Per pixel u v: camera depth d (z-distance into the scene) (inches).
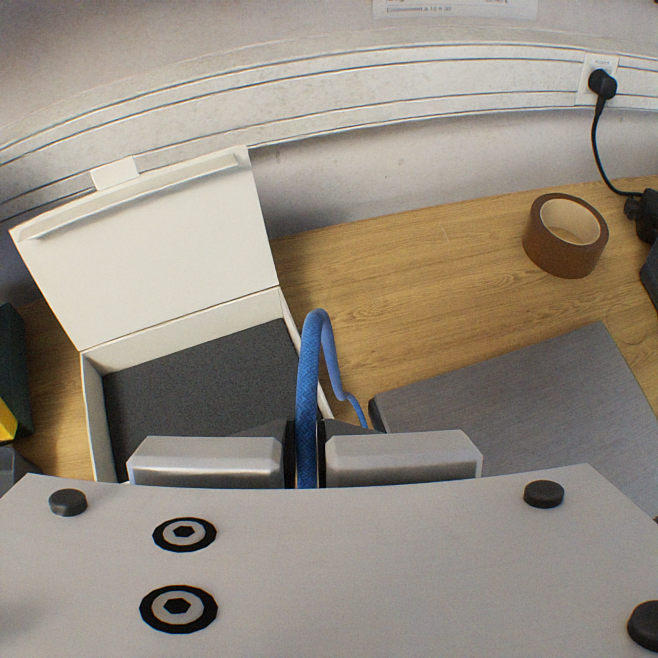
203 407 17.62
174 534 2.14
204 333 19.02
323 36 17.51
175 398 17.89
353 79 17.71
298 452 4.64
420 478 3.00
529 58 18.35
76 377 19.32
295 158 22.56
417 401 16.06
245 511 2.44
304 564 1.98
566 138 25.07
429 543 2.11
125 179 13.61
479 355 19.00
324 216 26.12
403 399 16.13
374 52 16.87
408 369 18.83
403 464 2.99
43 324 21.14
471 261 21.88
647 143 26.46
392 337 19.73
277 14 16.36
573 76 19.15
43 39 13.80
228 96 17.03
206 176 14.56
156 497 2.54
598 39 18.80
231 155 14.16
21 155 16.11
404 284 21.28
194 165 14.03
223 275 17.30
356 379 18.71
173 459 2.96
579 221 21.88
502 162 25.75
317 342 5.12
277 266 22.28
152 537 2.13
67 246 14.27
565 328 19.47
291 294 21.29
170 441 3.23
